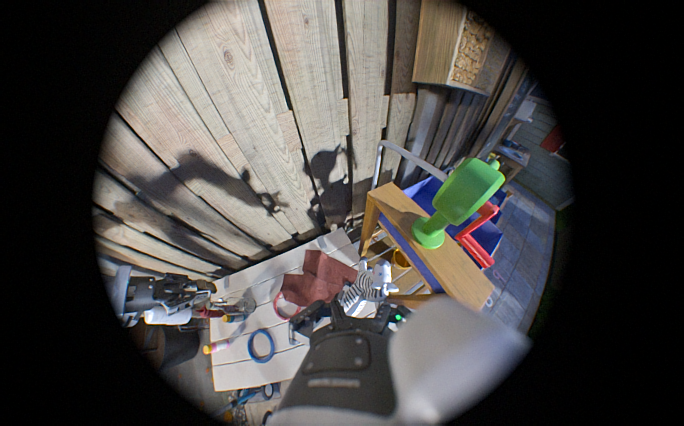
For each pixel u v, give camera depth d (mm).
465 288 175
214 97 170
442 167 913
